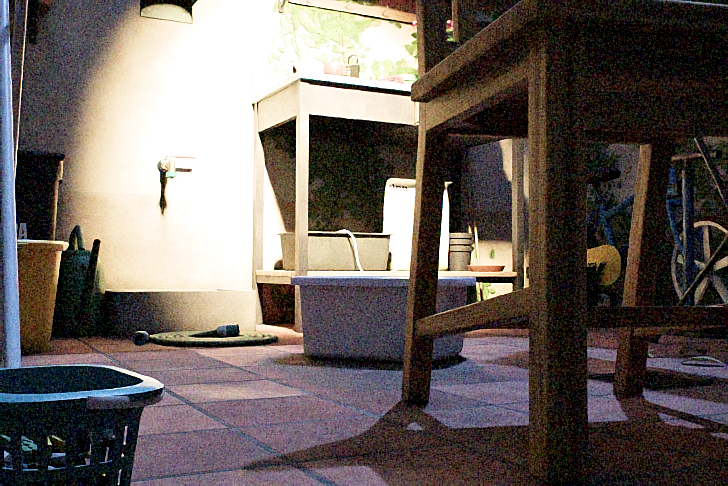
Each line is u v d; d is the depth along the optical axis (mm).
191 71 2830
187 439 939
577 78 766
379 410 1140
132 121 2731
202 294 2459
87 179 2659
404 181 2942
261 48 2952
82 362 1697
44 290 1887
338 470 799
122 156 2713
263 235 2896
